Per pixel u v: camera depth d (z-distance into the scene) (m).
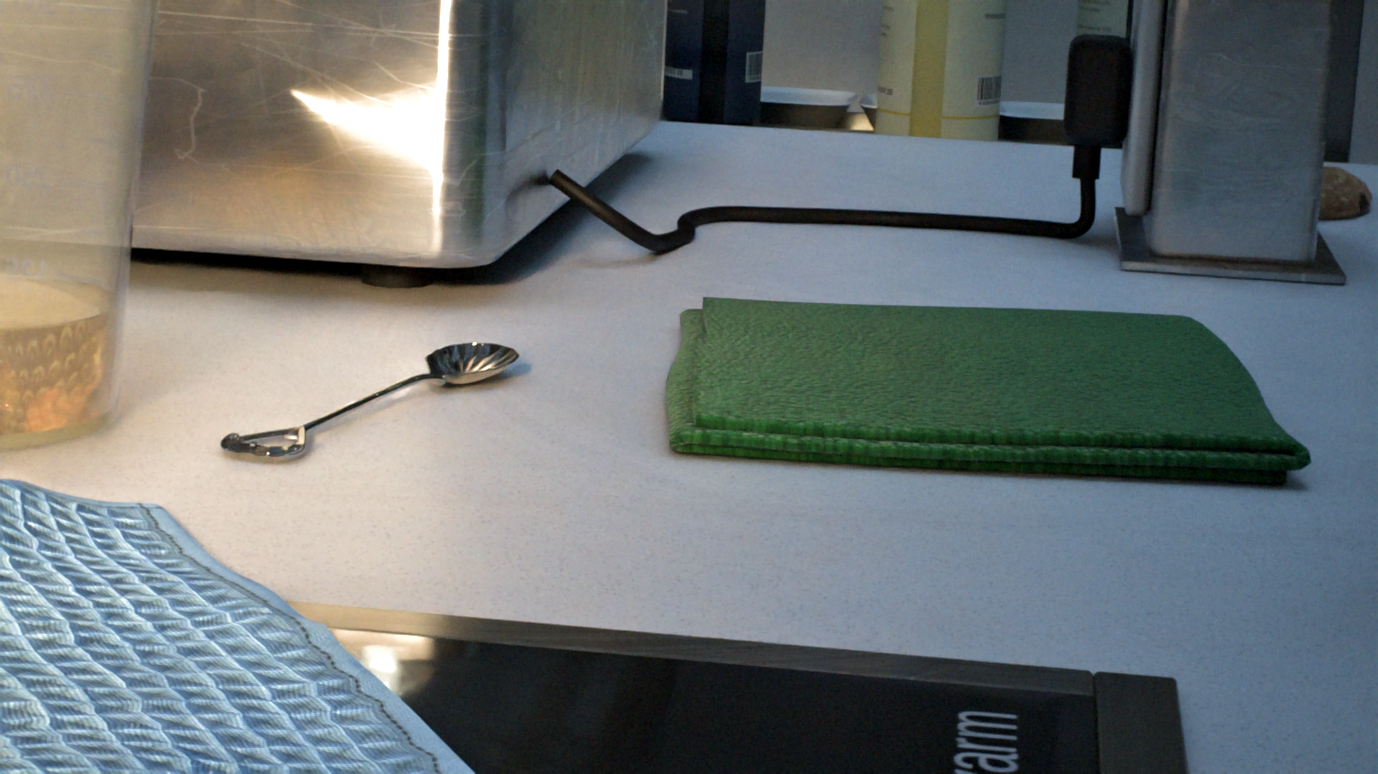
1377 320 0.939
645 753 0.481
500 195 0.892
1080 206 1.081
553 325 0.867
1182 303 0.954
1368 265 1.051
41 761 0.435
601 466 0.693
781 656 0.538
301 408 0.740
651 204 1.123
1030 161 1.307
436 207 0.881
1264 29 1.001
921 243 1.056
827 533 0.640
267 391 0.759
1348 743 0.512
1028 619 0.580
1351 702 0.535
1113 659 0.556
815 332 0.804
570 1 0.990
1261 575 0.621
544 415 0.745
